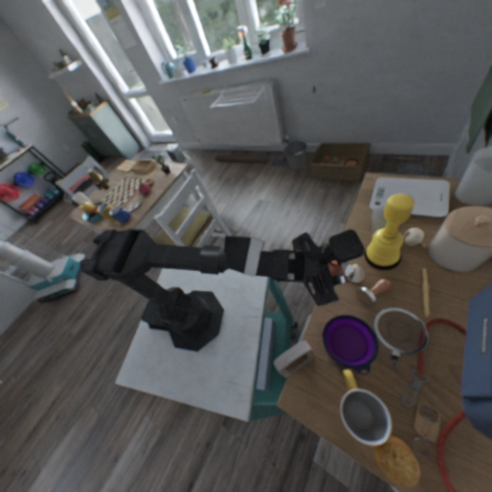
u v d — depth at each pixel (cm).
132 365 74.3
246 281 78.4
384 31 142.0
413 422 47.5
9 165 350.6
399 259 66.8
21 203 373.0
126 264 38.5
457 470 42.2
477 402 30.5
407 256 67.4
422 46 139.2
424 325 54.4
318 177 210.6
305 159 226.3
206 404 60.5
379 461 44.5
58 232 321.7
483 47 128.0
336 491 97.4
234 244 37.4
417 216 73.7
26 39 320.6
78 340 194.1
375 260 66.6
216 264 37.5
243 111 224.4
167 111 297.6
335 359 54.5
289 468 106.3
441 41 133.8
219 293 79.2
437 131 170.4
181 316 66.1
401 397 49.9
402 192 78.7
